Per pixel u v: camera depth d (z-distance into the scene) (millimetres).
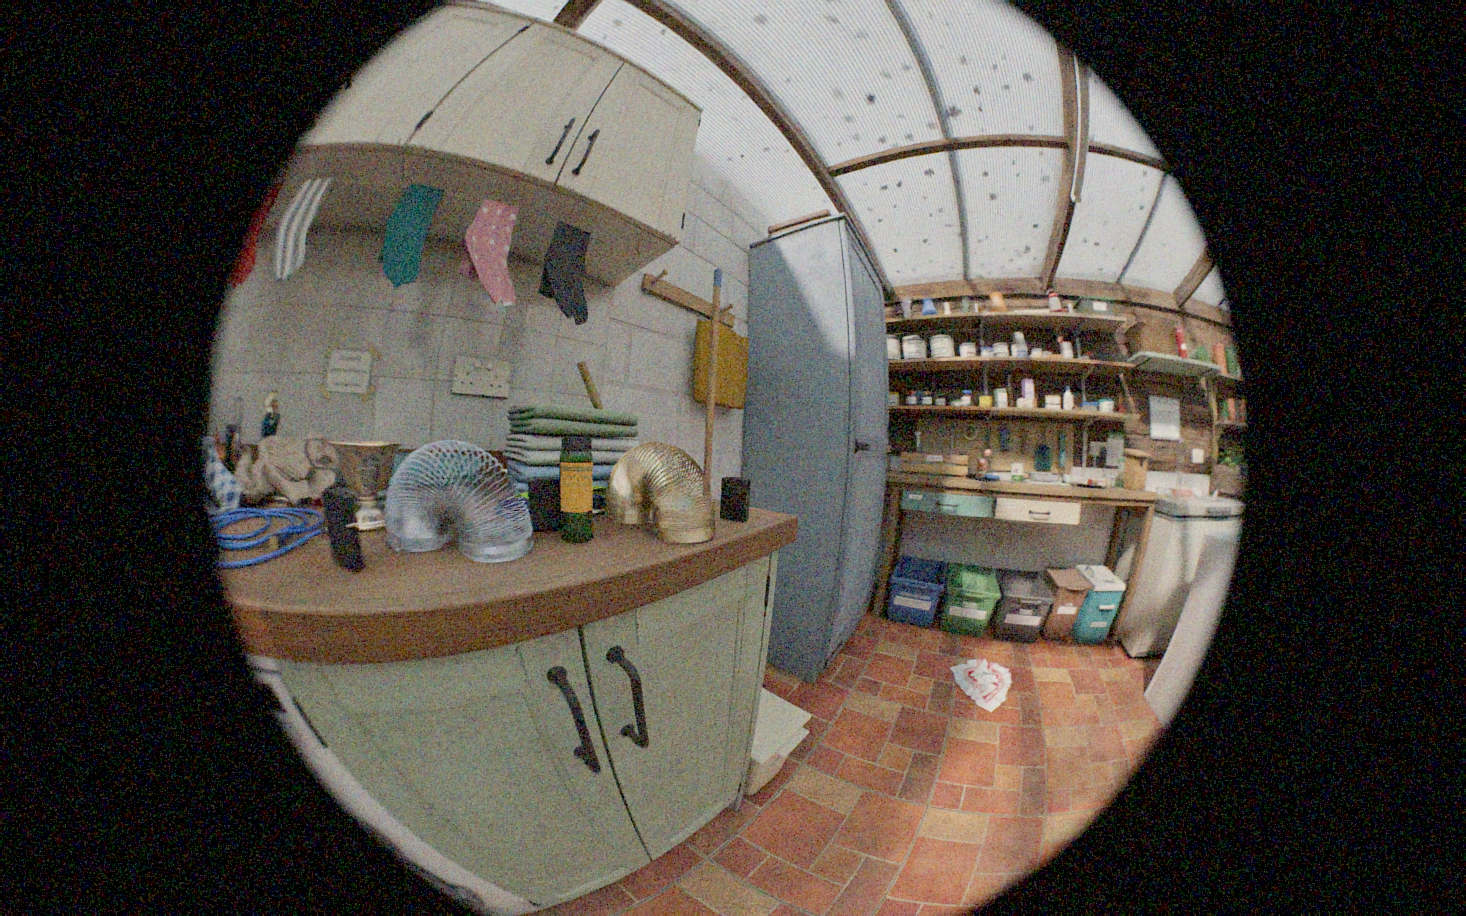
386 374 372
